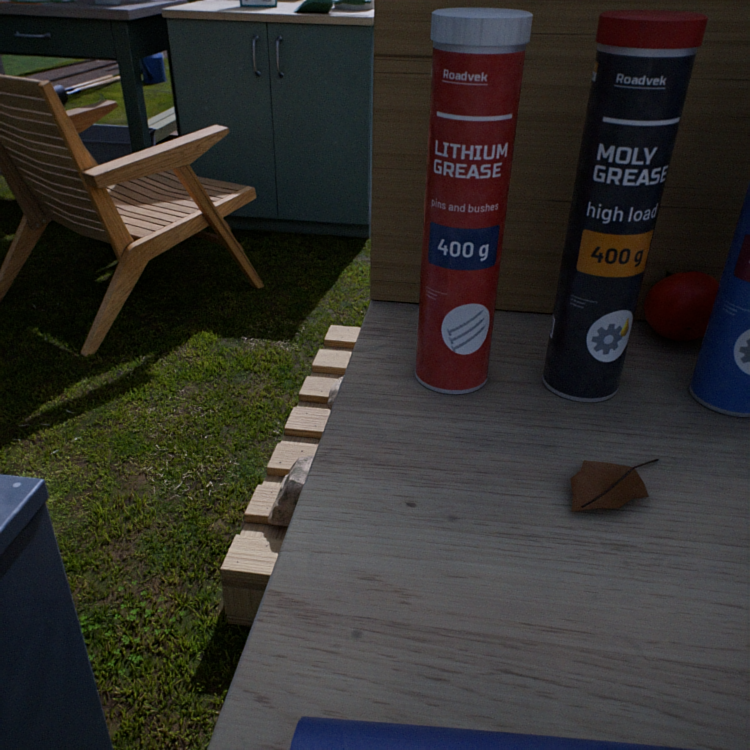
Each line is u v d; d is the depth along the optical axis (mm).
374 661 316
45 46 2868
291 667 313
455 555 371
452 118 412
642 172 415
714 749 286
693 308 537
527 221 575
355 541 379
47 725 891
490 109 406
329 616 337
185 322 2474
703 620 339
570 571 363
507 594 350
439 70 407
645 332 589
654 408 492
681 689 308
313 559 367
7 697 802
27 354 2268
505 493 414
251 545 1370
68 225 2462
